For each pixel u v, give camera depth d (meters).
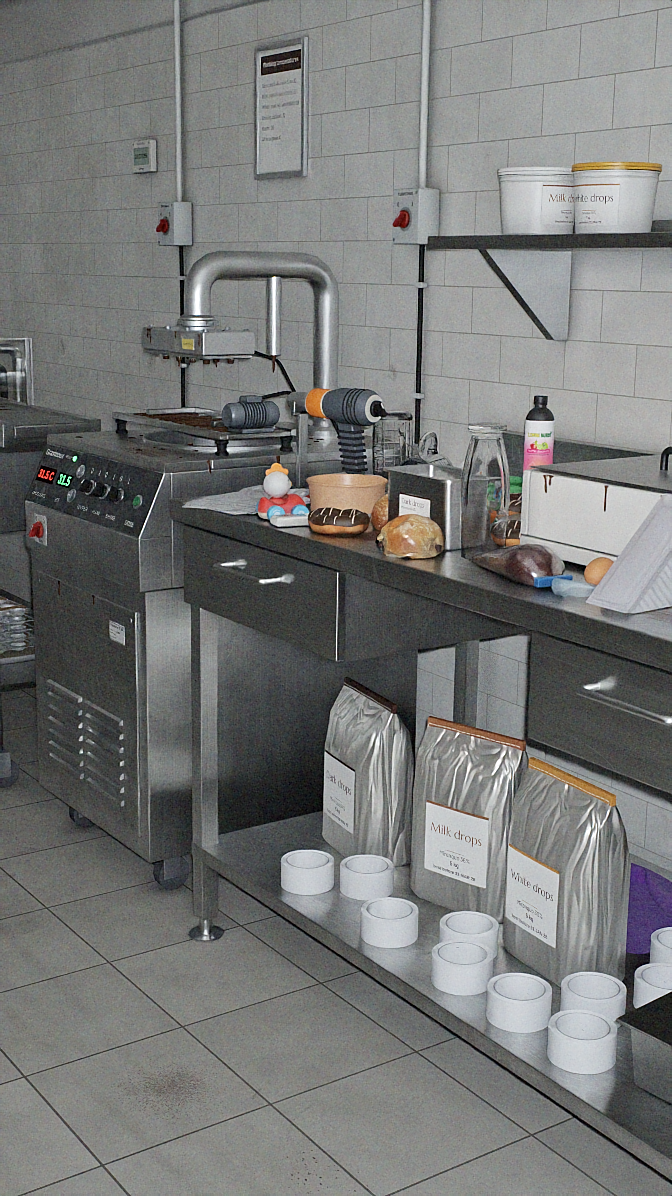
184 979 2.838
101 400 4.814
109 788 3.236
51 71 4.833
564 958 2.384
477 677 3.296
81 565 3.209
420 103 3.262
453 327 3.295
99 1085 2.472
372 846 2.839
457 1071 2.529
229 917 3.108
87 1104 2.416
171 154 4.249
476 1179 2.233
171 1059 2.554
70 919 3.090
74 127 4.743
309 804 3.341
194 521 2.765
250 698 3.194
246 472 3.079
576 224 2.637
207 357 3.151
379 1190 2.203
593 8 2.843
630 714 1.878
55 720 3.433
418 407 3.410
